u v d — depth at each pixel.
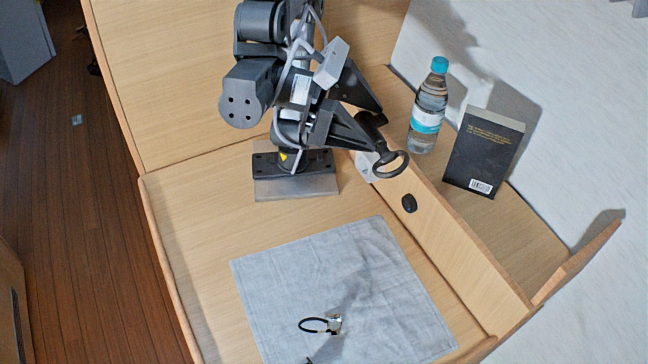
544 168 0.741
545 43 0.696
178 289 0.755
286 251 0.823
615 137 0.601
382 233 0.858
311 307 0.741
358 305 0.745
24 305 1.462
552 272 0.667
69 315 1.511
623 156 0.591
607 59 0.581
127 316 1.543
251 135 1.054
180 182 0.941
